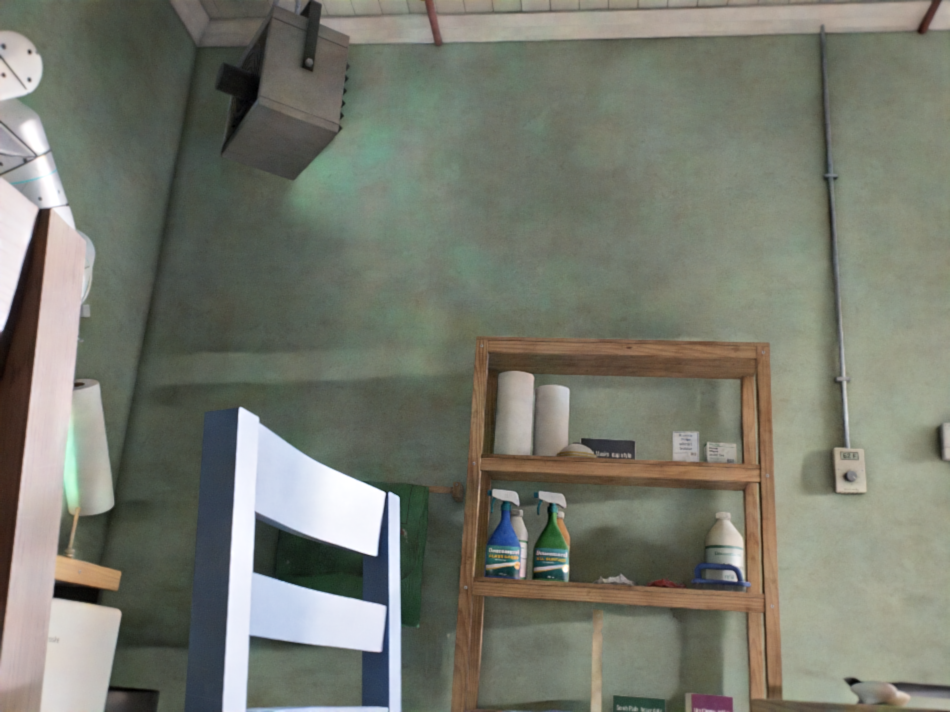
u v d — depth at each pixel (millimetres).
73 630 1771
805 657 2874
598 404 3206
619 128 3539
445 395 3284
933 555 2923
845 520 2988
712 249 3337
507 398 2941
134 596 3189
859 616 2893
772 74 3533
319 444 3282
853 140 3406
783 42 3571
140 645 3133
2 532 363
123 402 3363
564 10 3660
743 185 3402
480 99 3655
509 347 2931
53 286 404
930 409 3067
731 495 3055
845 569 2941
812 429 3092
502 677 2961
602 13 3640
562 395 3073
